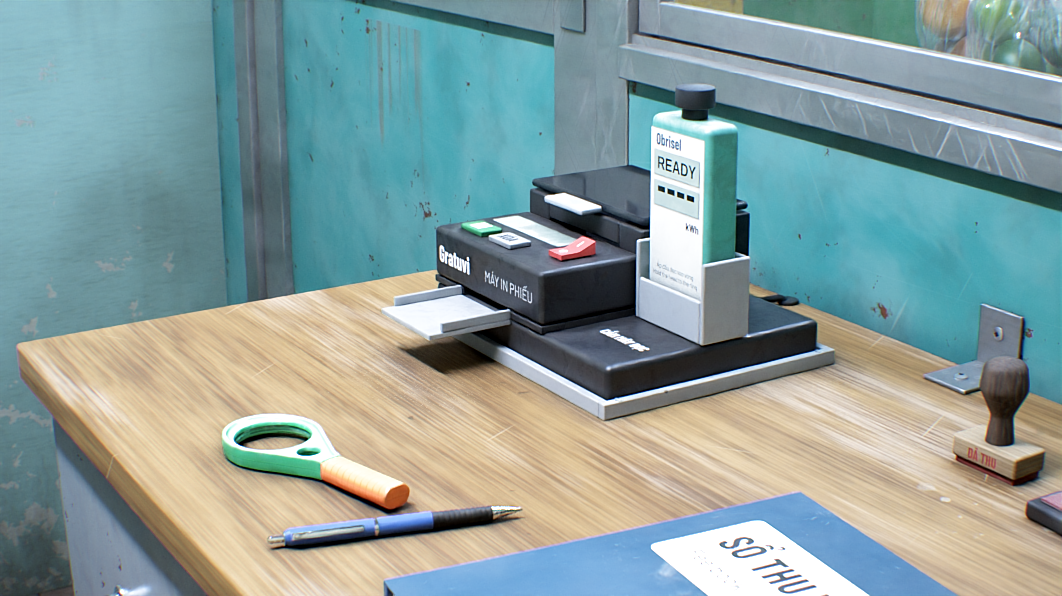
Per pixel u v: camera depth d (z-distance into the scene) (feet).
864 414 3.402
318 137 6.897
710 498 3.006
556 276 3.587
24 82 7.193
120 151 7.527
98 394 3.537
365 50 6.376
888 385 3.568
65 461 3.780
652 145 3.584
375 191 6.492
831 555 2.620
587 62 4.969
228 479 3.095
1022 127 3.491
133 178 7.595
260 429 3.287
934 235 3.769
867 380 3.601
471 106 5.714
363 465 3.165
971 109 3.617
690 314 3.530
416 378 3.639
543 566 2.599
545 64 5.252
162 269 7.787
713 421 3.377
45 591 7.836
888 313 3.949
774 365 3.607
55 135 7.335
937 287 3.786
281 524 2.903
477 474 3.123
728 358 3.563
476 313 3.749
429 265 6.183
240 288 7.818
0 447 7.541
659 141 3.559
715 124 3.446
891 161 3.856
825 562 2.596
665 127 3.534
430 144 6.024
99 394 3.537
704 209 3.464
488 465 3.165
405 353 3.802
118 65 7.419
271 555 2.781
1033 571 2.680
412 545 2.823
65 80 7.297
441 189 6.004
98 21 7.313
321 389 3.572
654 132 3.570
